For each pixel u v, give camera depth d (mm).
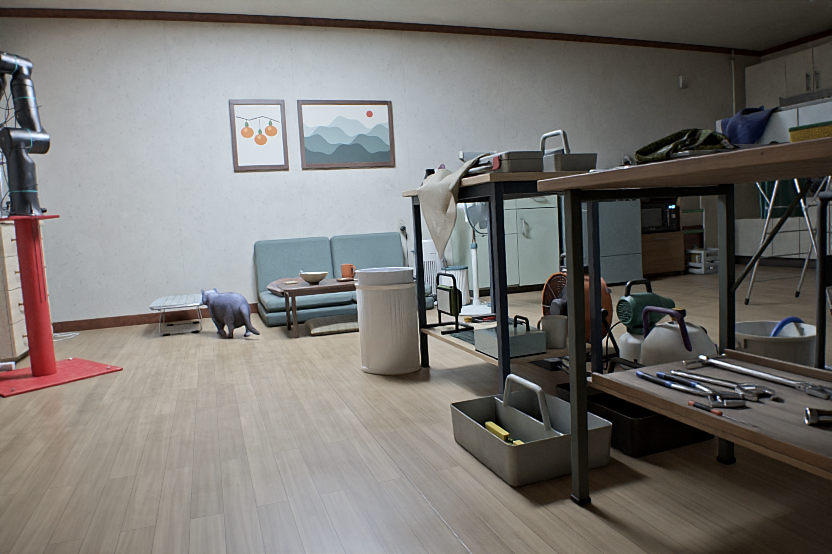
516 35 5236
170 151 4356
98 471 1620
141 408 2213
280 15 4493
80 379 2709
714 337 2851
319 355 2984
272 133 4585
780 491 1279
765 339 1624
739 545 1086
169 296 4212
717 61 6063
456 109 5106
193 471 1596
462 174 1994
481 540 1175
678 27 5299
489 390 2211
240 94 4496
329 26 4679
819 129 776
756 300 3852
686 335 1978
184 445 1800
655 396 1084
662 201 5459
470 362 2661
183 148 4386
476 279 4036
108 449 1790
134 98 4245
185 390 2443
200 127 4416
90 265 4225
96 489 1501
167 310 4427
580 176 1130
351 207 4854
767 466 1409
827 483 1295
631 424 1509
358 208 4874
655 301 2324
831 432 897
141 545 1214
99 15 4107
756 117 1290
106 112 4188
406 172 4992
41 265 2764
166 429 1957
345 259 4680
